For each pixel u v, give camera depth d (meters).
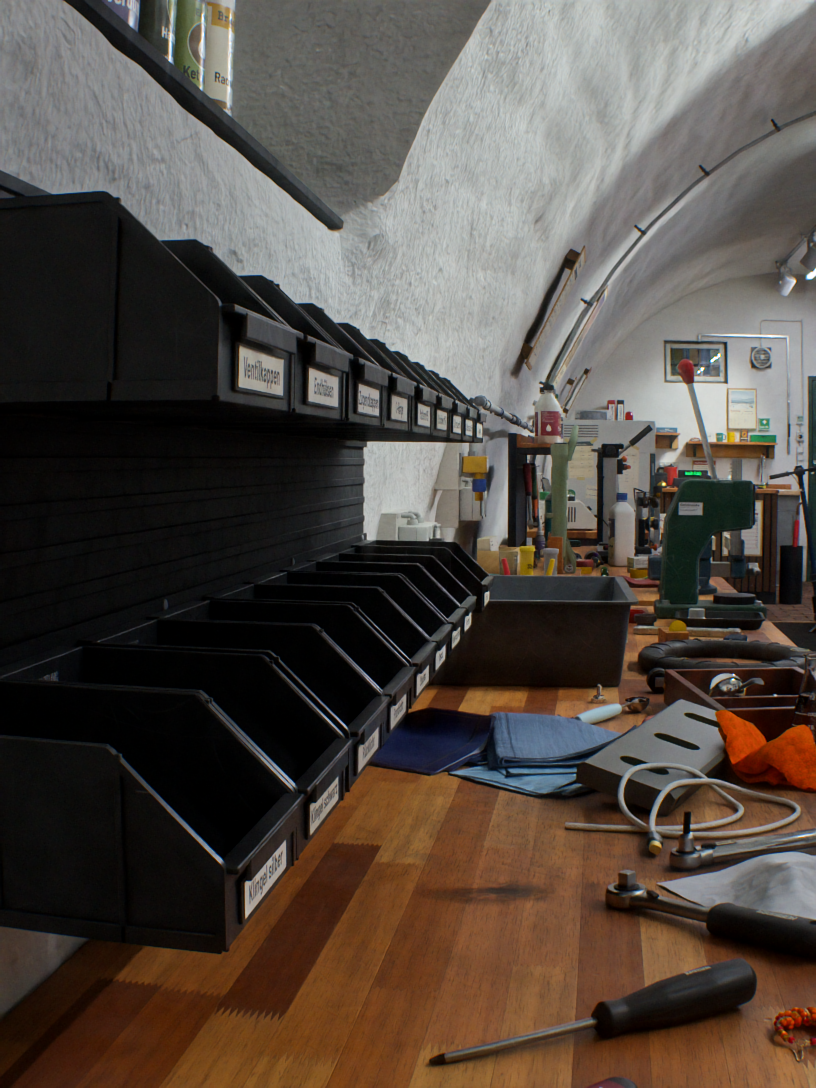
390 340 2.050
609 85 2.906
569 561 3.547
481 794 1.267
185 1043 0.687
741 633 2.451
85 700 0.630
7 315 0.500
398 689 0.919
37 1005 0.726
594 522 6.134
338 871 1.019
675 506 2.706
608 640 1.862
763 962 0.800
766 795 1.214
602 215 4.544
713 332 12.842
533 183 2.836
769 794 1.239
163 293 0.490
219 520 1.122
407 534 2.393
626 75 3.071
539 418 3.855
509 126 2.249
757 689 1.739
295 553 1.426
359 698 0.884
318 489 1.542
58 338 0.497
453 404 1.306
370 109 1.651
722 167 6.326
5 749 0.511
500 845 1.092
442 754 1.404
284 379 0.597
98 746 0.501
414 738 1.464
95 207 0.493
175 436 0.987
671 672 1.719
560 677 1.878
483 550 3.651
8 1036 0.678
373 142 1.653
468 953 0.838
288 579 1.294
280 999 0.757
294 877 1.002
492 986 0.780
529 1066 0.663
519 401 5.316
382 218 1.691
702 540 2.702
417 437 1.408
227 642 0.895
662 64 3.396
